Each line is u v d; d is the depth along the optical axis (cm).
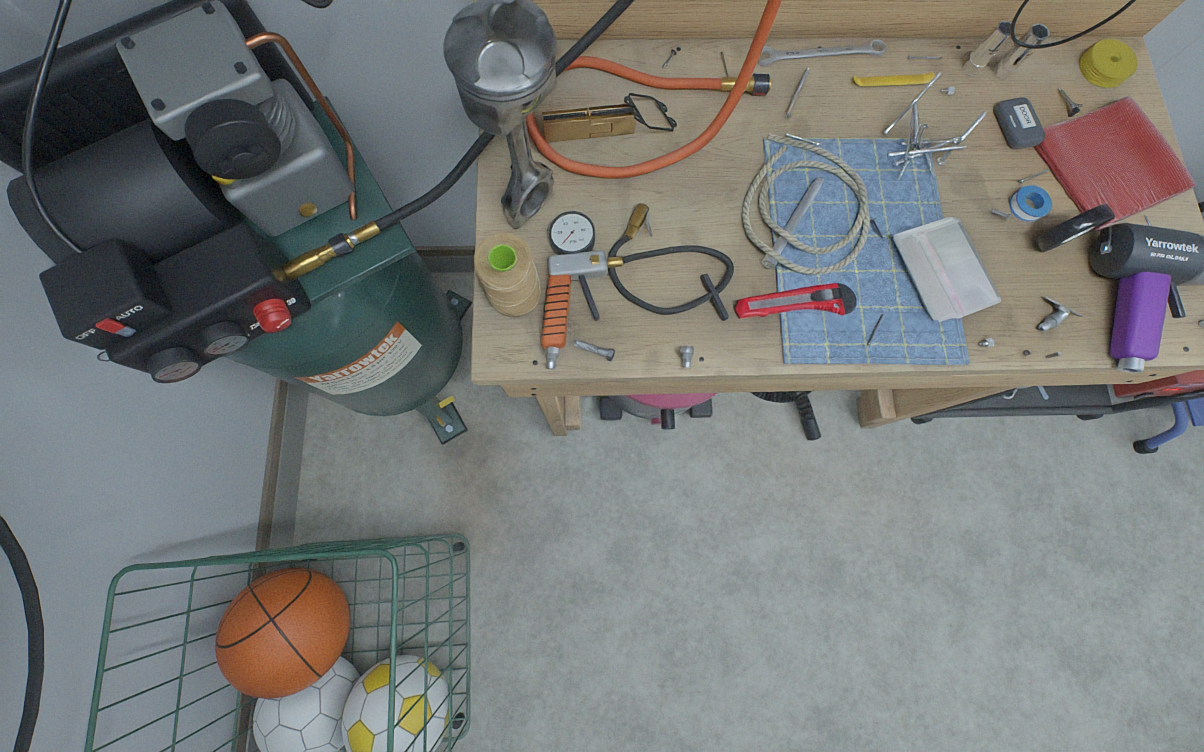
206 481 119.5
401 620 146.6
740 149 80.6
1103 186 79.6
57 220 65.4
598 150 80.1
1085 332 74.6
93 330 62.8
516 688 143.1
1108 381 83.6
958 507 156.7
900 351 73.0
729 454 159.1
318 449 157.2
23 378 81.1
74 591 88.4
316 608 112.1
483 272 63.4
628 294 73.8
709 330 73.7
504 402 161.6
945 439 161.4
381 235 83.2
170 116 59.8
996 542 154.5
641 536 153.1
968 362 72.8
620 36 84.3
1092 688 145.8
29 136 61.0
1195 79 101.7
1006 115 81.0
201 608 110.1
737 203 78.4
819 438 160.8
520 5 49.4
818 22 82.8
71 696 87.5
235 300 69.2
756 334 73.7
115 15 83.0
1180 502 158.3
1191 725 144.1
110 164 66.4
